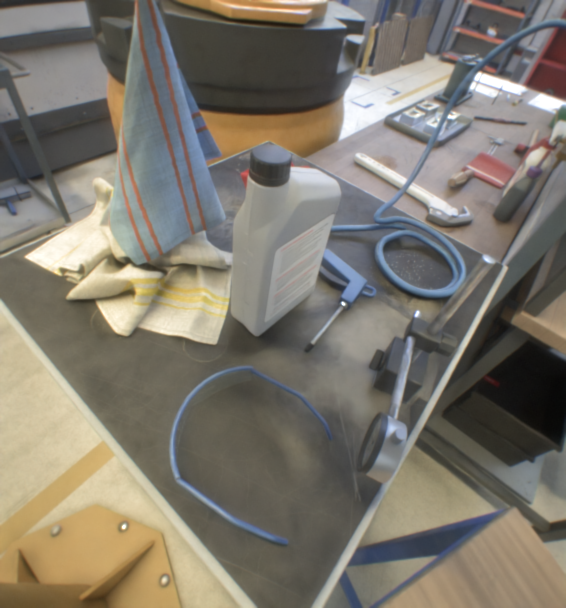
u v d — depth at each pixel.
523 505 1.165
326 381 0.467
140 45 0.364
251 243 0.378
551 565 0.364
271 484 0.376
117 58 0.987
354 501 0.374
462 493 1.327
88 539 1.080
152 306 0.511
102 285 0.473
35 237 1.944
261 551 0.335
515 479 1.200
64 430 1.301
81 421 1.331
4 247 1.672
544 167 0.977
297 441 0.410
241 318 0.493
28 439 1.264
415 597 0.334
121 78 1.041
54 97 2.054
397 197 0.672
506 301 1.706
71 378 0.425
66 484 1.187
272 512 0.358
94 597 0.910
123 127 0.415
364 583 1.109
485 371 0.943
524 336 0.815
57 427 1.305
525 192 0.931
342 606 1.064
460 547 0.369
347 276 0.575
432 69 5.323
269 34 0.872
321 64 0.995
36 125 2.063
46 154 2.224
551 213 0.632
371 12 4.311
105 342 0.464
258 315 0.456
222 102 0.986
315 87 1.047
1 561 1.014
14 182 1.997
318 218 0.411
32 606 0.610
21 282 0.511
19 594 0.605
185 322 0.493
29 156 2.153
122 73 1.022
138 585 1.023
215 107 1.022
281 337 0.505
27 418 1.312
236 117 1.033
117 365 0.445
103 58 1.072
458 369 1.478
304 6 0.890
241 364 0.468
